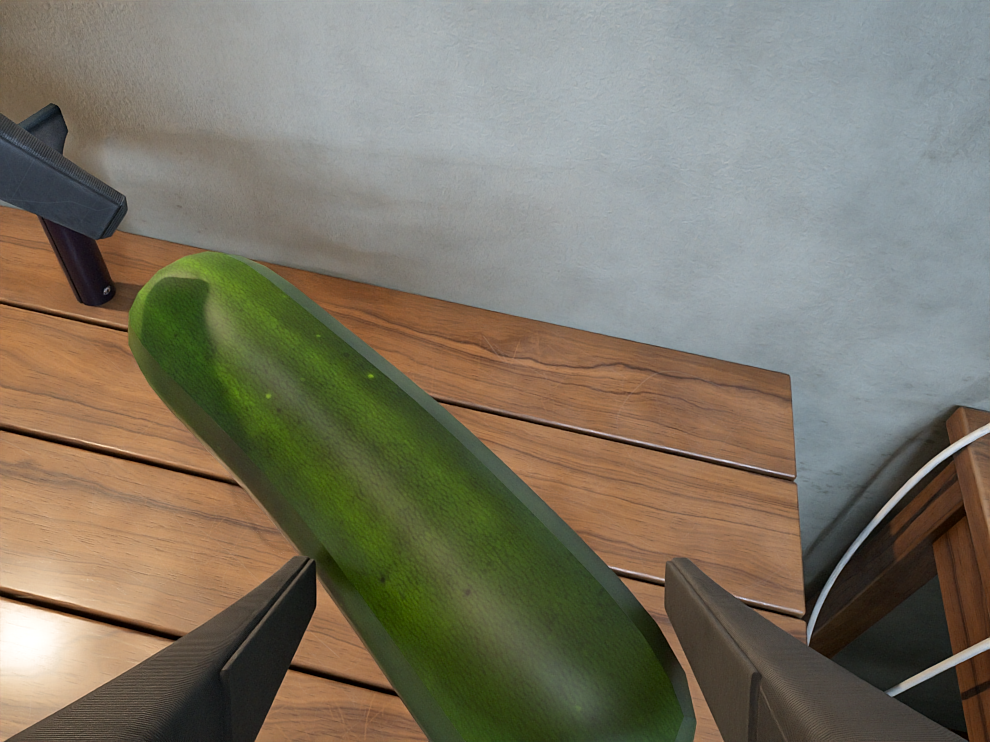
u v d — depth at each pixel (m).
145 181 0.641
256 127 0.575
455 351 0.632
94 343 0.604
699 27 0.452
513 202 0.577
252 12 0.506
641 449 0.584
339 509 0.141
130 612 0.472
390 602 0.133
